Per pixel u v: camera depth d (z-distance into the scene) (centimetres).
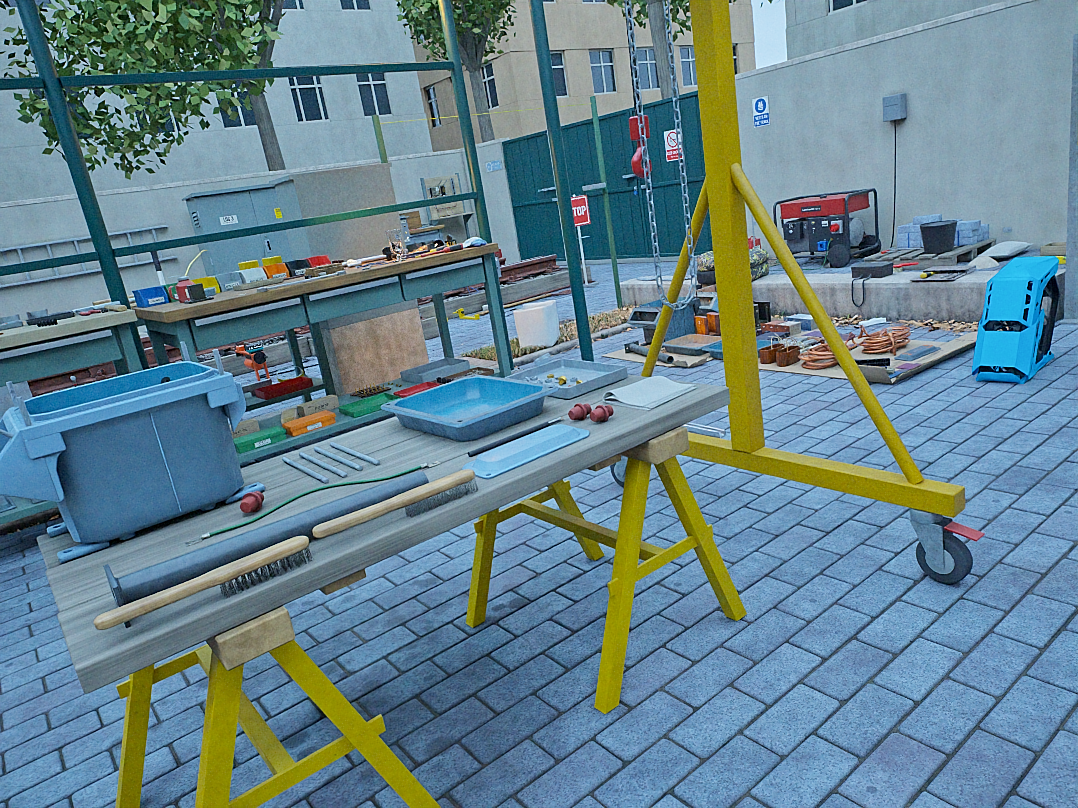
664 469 163.7
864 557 204.4
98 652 98.2
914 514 185.6
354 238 447.3
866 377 346.6
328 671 193.1
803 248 703.3
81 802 161.1
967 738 140.2
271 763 122.2
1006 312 315.4
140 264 929.4
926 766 135.0
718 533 230.7
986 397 305.8
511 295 788.5
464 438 158.4
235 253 938.3
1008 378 315.4
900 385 336.3
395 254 399.0
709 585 203.4
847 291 468.8
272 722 176.8
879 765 136.8
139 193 919.5
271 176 1010.5
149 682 153.7
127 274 922.3
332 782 154.6
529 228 1104.6
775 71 732.5
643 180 906.4
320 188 431.4
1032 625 167.0
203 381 136.4
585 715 161.9
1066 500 217.7
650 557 169.8
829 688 158.0
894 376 346.5
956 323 420.6
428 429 167.2
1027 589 179.8
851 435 289.7
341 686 186.0
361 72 400.9
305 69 383.2
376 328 462.8
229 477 143.3
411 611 215.4
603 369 194.4
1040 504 216.7
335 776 156.3
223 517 138.6
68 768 173.5
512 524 260.7
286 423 352.1
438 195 1141.9
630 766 146.1
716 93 194.4
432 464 147.9
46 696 203.5
